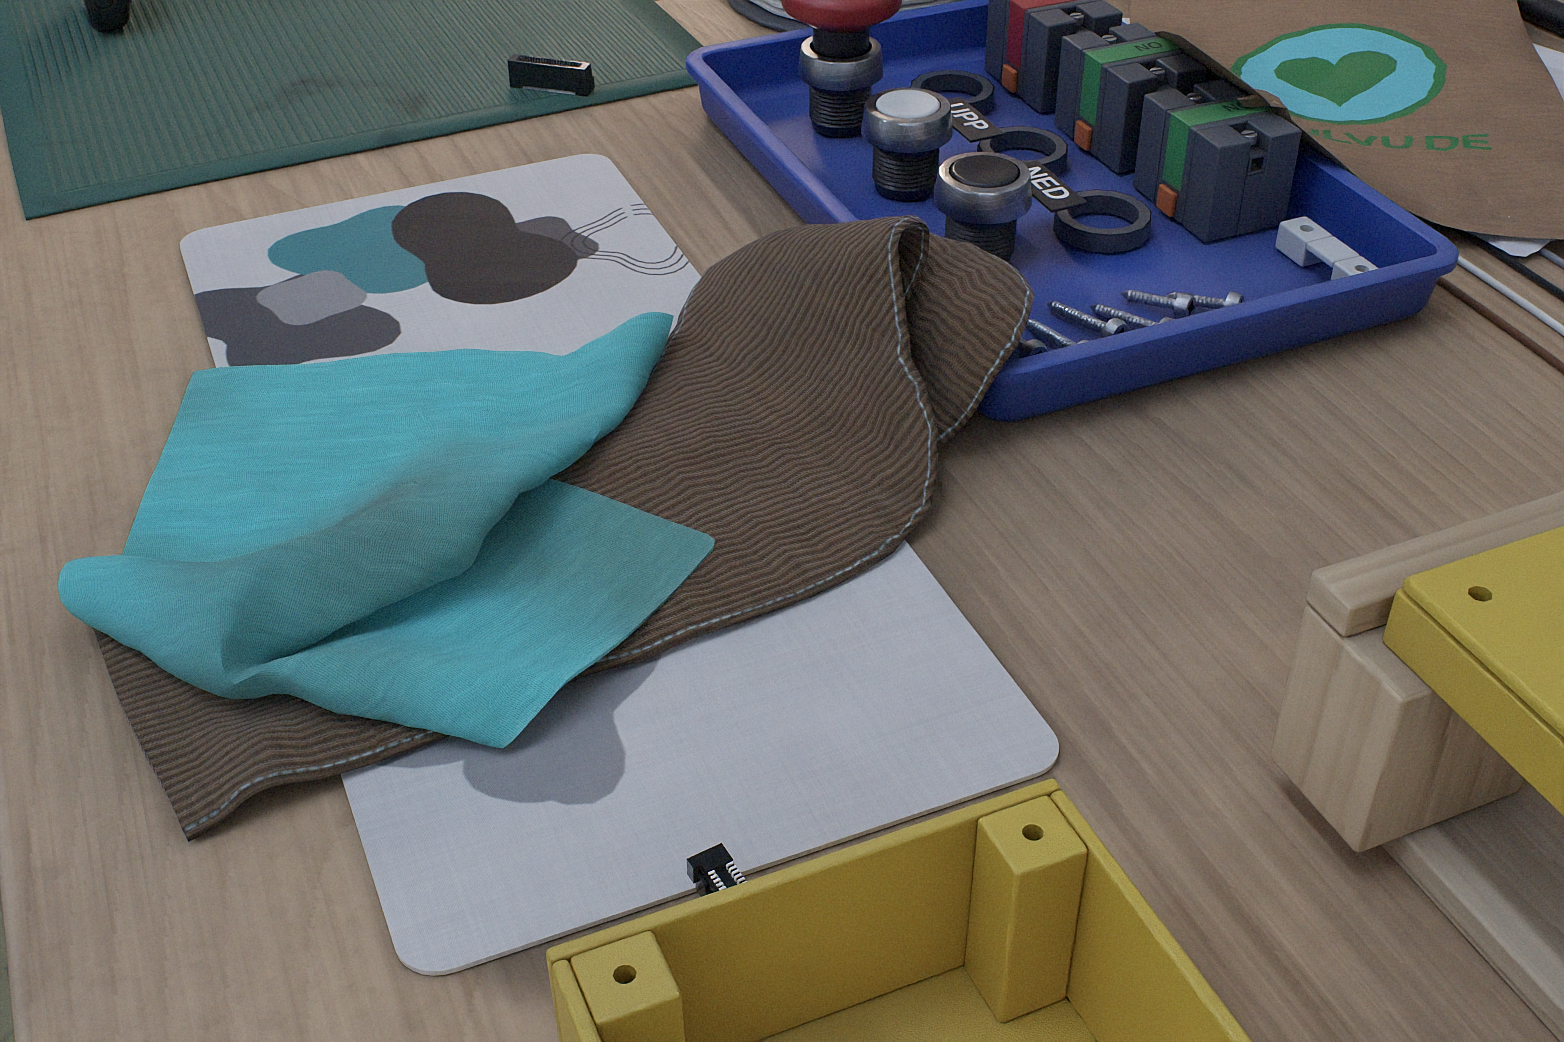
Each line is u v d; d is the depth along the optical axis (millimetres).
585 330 493
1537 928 315
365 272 520
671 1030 267
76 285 519
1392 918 328
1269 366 479
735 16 679
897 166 541
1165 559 413
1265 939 324
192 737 361
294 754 355
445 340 490
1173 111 525
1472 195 546
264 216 549
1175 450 448
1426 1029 308
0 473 444
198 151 586
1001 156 509
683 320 489
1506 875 325
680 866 337
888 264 442
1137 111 550
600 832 344
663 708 372
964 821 291
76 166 579
